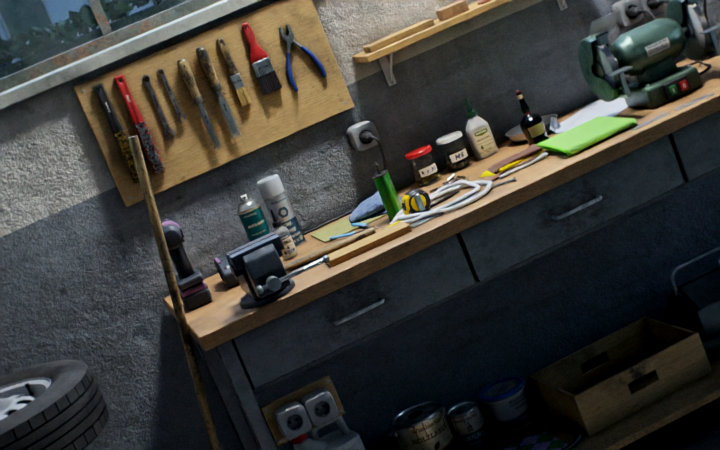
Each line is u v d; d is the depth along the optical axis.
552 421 4.163
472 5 4.169
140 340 4.062
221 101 4.014
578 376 4.264
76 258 3.992
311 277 3.609
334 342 3.616
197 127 4.023
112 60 3.930
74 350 4.015
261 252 3.443
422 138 4.221
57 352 4.003
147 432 4.094
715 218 4.500
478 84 4.249
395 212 3.838
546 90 4.306
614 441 3.874
